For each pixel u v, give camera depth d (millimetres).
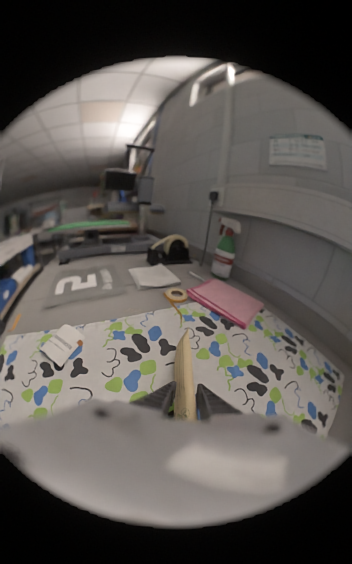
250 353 231
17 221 2838
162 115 706
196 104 350
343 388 109
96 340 217
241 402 148
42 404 91
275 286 392
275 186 273
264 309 372
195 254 743
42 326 208
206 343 248
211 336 265
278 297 382
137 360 200
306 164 174
